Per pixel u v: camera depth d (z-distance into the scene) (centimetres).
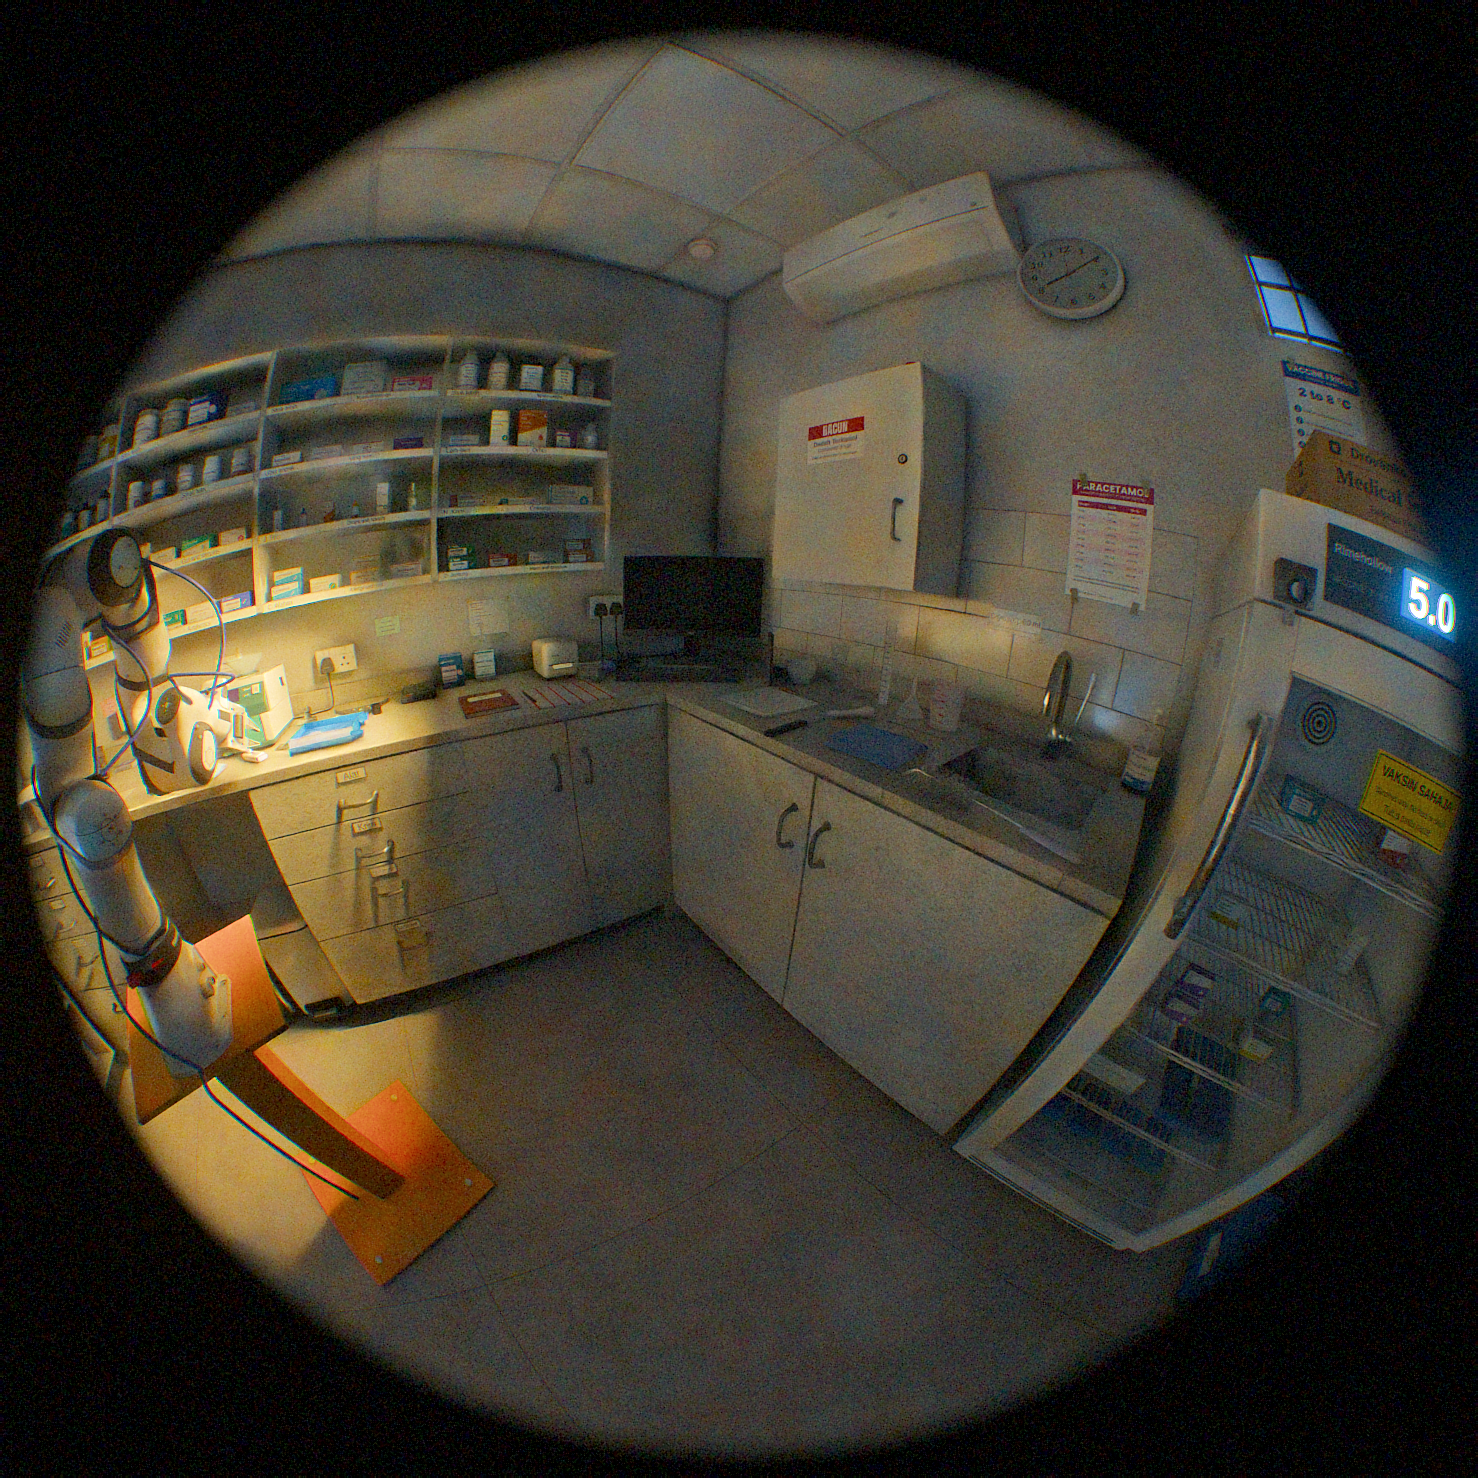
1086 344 57.3
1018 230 49.1
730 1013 124.1
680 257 106.0
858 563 106.4
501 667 148.9
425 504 111.7
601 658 173.6
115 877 14.9
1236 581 33.9
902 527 93.8
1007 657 103.6
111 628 16.4
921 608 121.1
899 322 92.8
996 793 97.8
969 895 64.9
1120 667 79.9
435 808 96.8
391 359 78.3
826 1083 100.2
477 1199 55.4
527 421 107.4
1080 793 80.5
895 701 131.9
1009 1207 56.1
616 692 127.9
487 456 107.2
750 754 104.4
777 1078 102.2
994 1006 62.3
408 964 99.7
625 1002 124.8
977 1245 48.8
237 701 67.6
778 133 40.4
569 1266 46.3
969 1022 66.8
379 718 100.7
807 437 107.2
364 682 117.0
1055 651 92.6
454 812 100.5
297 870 73.7
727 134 41.3
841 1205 65.7
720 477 177.2
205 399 35.0
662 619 166.9
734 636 170.7
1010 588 98.2
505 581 140.7
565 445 118.4
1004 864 59.0
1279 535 20.2
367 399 72.1
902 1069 82.0
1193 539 57.3
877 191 61.1
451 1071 88.4
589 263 101.4
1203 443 46.7
